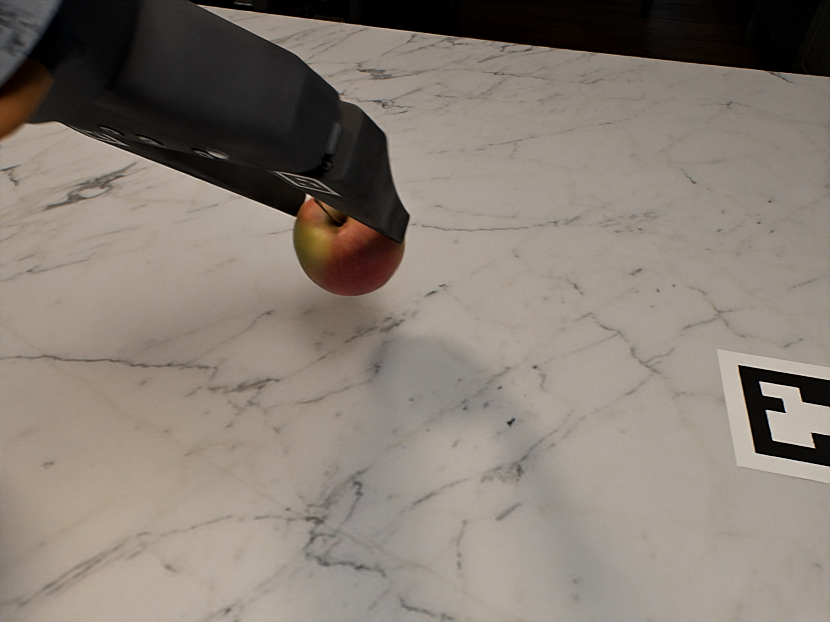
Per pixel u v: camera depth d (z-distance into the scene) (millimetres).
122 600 310
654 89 690
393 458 369
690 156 603
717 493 364
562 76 702
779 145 623
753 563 337
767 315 463
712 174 584
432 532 340
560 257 496
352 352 422
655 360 429
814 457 383
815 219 544
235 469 360
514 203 541
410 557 330
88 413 381
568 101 665
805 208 554
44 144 566
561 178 569
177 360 410
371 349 424
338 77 677
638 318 455
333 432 379
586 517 350
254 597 314
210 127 191
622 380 416
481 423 388
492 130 619
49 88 174
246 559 326
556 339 438
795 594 328
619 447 381
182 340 422
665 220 534
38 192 520
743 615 319
